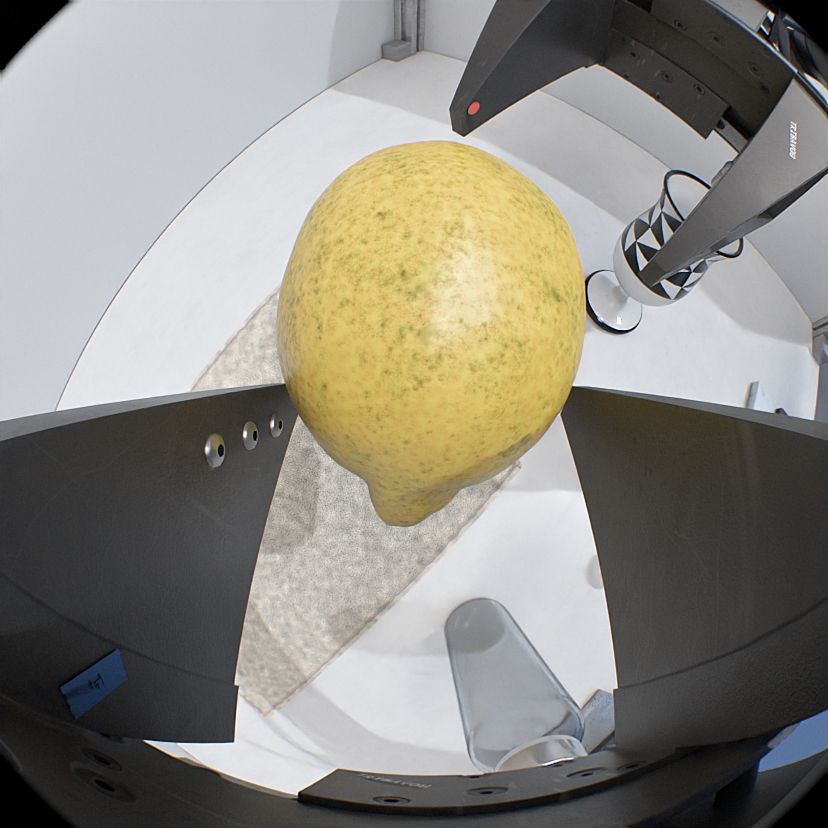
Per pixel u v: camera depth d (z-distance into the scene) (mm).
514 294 61
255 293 373
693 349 374
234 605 60
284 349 74
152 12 89
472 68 74
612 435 70
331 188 70
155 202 341
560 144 419
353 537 333
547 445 353
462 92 80
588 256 388
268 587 323
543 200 70
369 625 320
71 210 222
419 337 59
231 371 355
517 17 57
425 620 326
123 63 130
